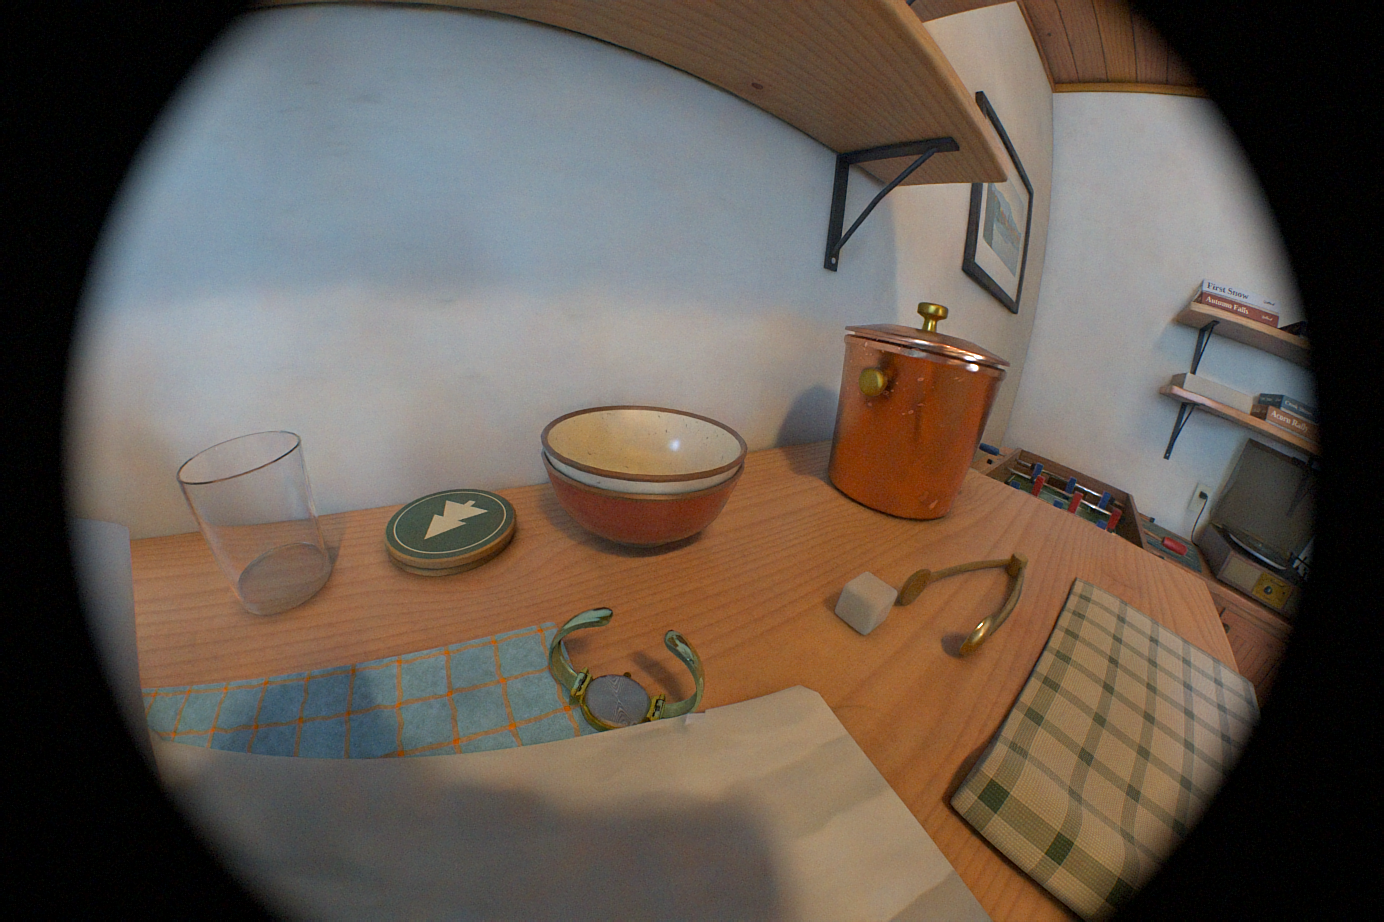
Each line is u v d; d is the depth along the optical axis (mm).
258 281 160
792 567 267
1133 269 858
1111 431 1051
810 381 515
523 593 211
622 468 332
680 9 175
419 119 182
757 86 274
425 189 208
